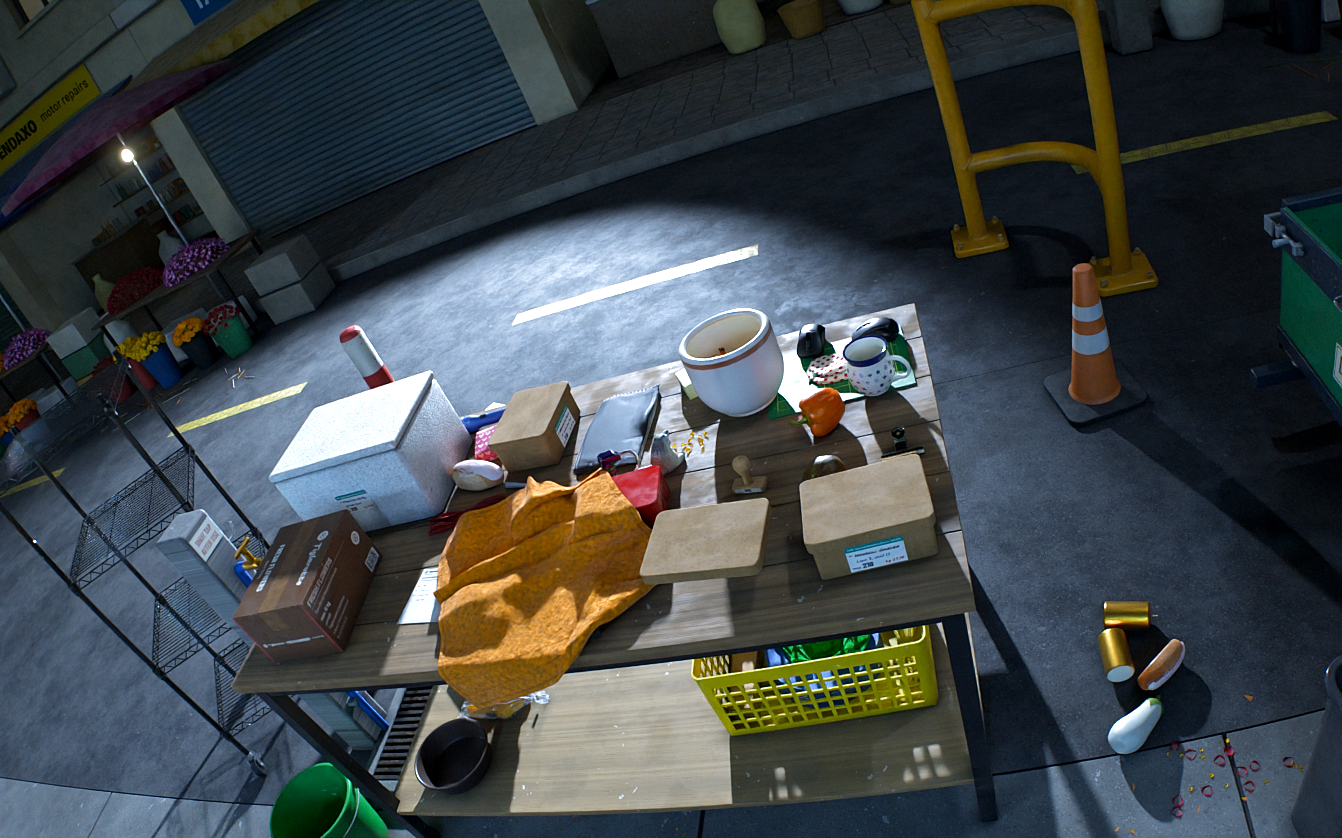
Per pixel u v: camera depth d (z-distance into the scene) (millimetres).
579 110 7790
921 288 3300
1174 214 3010
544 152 6941
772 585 1333
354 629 1661
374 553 1806
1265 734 1453
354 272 6730
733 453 1640
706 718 1877
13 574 4917
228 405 5551
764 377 1636
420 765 2018
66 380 7812
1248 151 3154
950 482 1350
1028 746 1697
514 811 1860
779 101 5606
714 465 1634
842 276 3618
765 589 1332
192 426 5545
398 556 1809
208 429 5347
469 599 1544
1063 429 2394
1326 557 1675
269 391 5400
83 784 2837
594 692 2067
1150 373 2412
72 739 3112
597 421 1899
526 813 1849
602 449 1802
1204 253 2747
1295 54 3718
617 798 1791
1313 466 1880
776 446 1605
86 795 2775
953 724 1615
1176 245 2852
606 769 1866
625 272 4547
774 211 4444
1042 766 1648
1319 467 1868
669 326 3861
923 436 1463
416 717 2450
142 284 6780
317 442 1906
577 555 1554
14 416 7107
